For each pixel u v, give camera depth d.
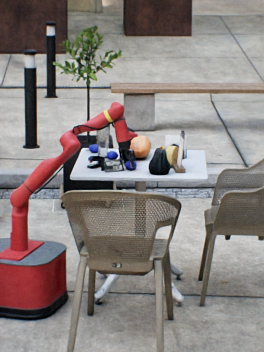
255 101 13.139
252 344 5.466
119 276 6.511
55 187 8.658
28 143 10.240
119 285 6.347
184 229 7.538
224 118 11.946
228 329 5.667
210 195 8.487
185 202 8.279
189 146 10.399
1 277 5.766
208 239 6.366
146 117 11.112
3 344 5.436
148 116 11.111
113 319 5.796
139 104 11.079
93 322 5.750
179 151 5.892
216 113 12.263
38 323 5.728
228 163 9.664
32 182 5.811
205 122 11.690
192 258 6.878
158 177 5.730
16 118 11.825
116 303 6.043
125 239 5.649
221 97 13.425
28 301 5.753
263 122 11.723
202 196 8.452
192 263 6.776
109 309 5.947
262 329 5.672
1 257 5.805
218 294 6.207
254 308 5.984
